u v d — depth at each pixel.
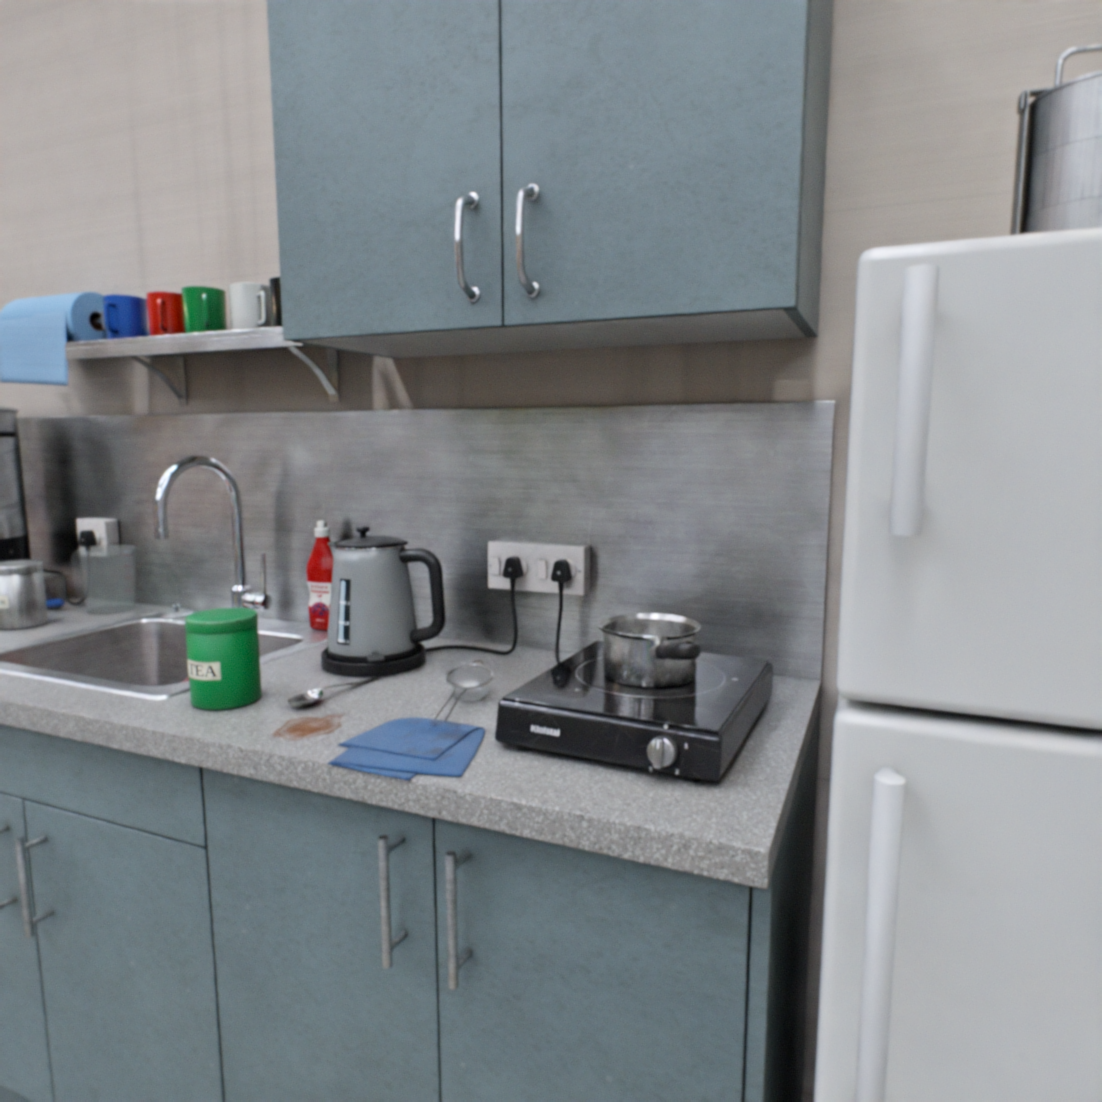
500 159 1.084
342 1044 1.063
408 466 1.551
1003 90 1.096
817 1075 0.706
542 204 1.067
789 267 0.955
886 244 1.178
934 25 1.118
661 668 1.035
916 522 0.556
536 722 0.977
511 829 0.863
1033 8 1.070
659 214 1.008
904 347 0.546
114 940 1.229
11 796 1.288
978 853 0.623
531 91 1.053
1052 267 0.554
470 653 1.452
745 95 0.949
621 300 1.042
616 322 1.080
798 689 1.240
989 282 0.570
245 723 1.093
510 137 1.073
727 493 1.311
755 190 0.958
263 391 1.681
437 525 1.542
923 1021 0.658
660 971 0.858
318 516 1.655
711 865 0.776
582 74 1.023
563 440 1.414
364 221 1.181
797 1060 1.271
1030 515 0.579
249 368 1.688
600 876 0.872
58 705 1.169
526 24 1.044
